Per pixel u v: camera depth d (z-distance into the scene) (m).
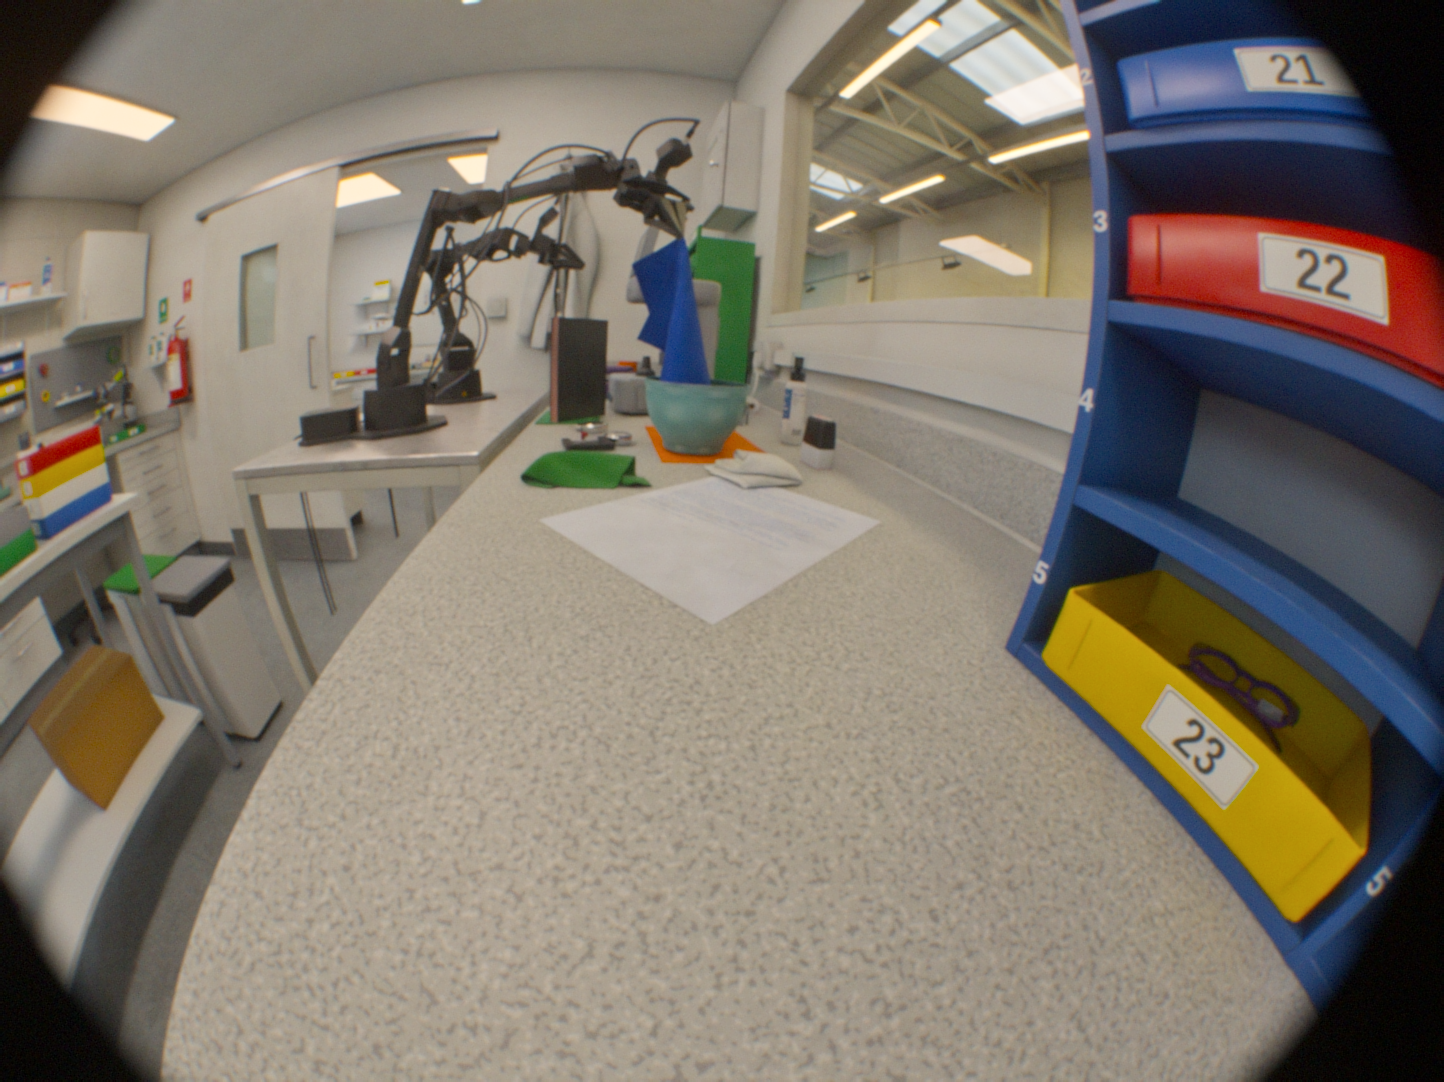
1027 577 0.356
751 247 1.325
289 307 1.423
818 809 0.152
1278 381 0.087
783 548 0.382
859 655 0.248
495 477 0.515
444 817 0.129
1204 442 0.205
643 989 0.084
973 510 0.528
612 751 0.175
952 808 0.146
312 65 0.684
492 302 1.704
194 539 1.626
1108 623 0.170
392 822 0.120
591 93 1.412
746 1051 0.066
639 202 0.618
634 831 0.139
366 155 1.230
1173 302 0.118
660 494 0.491
